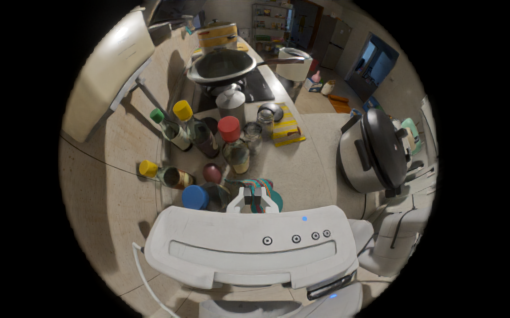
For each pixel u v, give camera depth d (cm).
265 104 45.5
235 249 6.8
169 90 42.1
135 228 15.2
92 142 7.2
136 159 22.3
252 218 9.3
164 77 35.9
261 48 196.8
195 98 49.3
